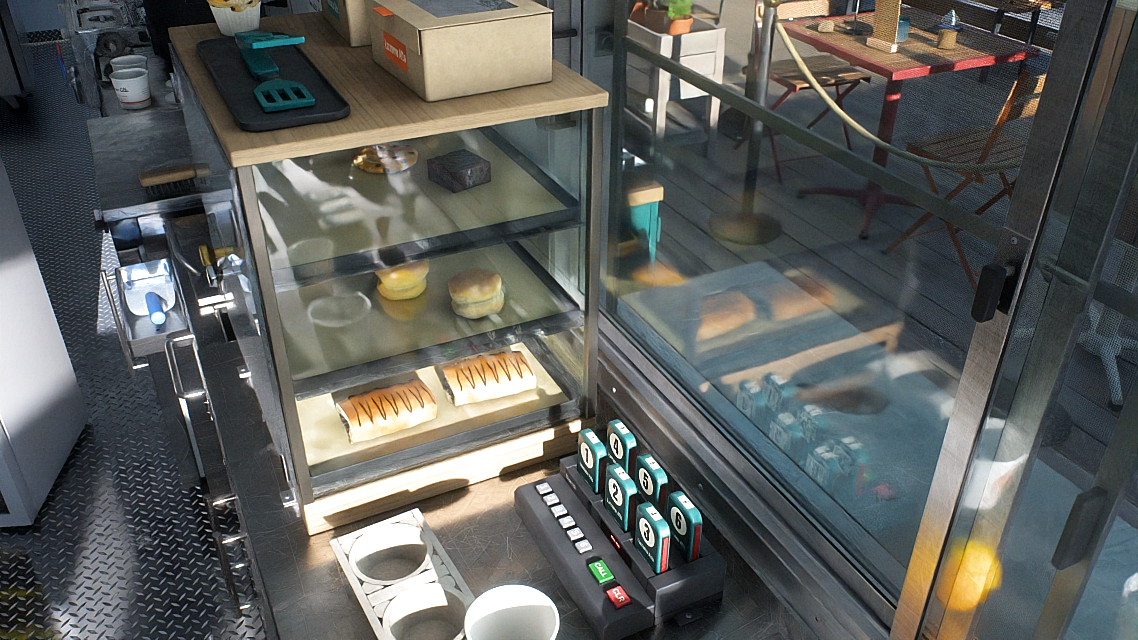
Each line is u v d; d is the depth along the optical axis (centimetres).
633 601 100.7
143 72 253.5
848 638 91.3
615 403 129.7
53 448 254.3
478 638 92.3
